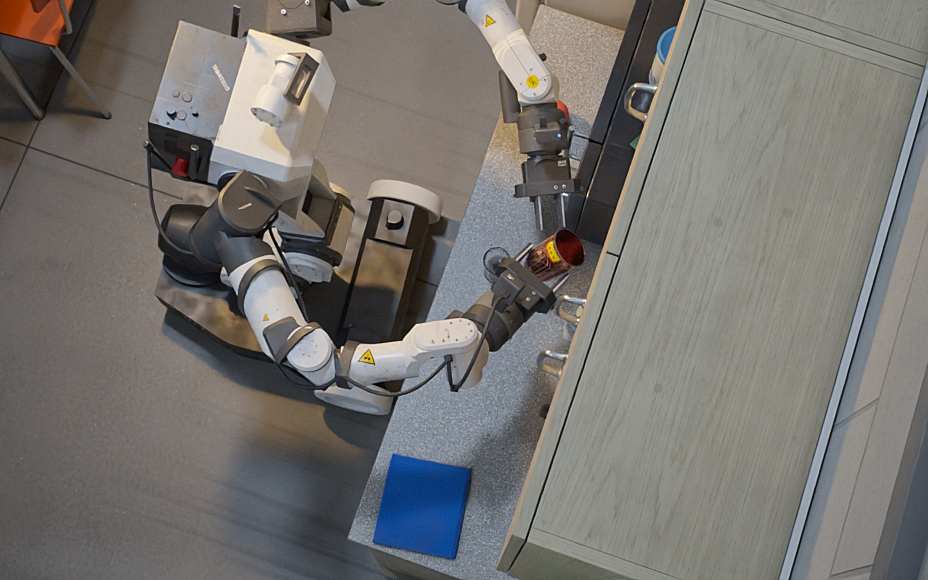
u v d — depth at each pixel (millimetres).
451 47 4136
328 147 4061
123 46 4134
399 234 3777
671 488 1792
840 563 1545
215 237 2586
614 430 1810
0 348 3917
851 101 1918
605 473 1796
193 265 3681
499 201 3069
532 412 2958
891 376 1599
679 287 1855
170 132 2625
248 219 2562
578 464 1799
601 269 1863
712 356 1833
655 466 1799
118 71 4115
